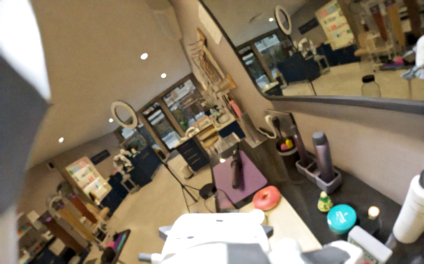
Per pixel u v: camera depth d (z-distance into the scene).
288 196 0.384
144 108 5.903
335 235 0.208
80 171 3.353
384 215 0.160
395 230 0.119
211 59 0.960
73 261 1.576
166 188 3.090
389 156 0.167
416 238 0.084
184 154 2.732
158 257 0.094
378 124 0.172
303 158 0.394
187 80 5.864
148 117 6.046
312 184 0.363
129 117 5.917
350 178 0.289
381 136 0.174
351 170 0.305
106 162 4.687
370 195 0.214
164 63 3.164
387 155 0.171
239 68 0.718
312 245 0.223
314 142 0.278
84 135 3.447
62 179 2.642
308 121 0.418
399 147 0.140
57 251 1.373
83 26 0.828
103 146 4.939
